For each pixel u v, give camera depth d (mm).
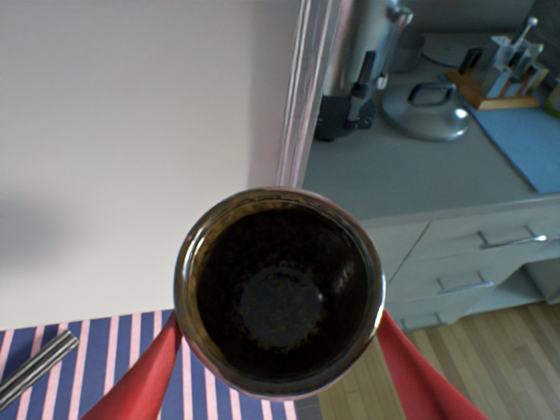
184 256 141
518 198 727
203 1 211
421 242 810
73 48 218
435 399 102
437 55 1068
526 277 1541
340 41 600
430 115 813
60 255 368
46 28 206
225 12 218
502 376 1393
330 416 1250
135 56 228
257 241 207
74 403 421
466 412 98
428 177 740
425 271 942
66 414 413
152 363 115
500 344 1474
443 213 692
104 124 262
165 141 283
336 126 738
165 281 445
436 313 1235
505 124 881
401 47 1084
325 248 199
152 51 228
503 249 942
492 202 712
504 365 1421
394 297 1039
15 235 333
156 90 249
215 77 250
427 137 809
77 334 470
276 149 312
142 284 441
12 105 238
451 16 1178
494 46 865
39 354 432
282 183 316
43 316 456
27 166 277
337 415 1254
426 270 938
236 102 268
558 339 1512
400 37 1071
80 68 228
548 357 1458
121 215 339
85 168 289
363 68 585
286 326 213
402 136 818
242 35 231
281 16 226
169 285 454
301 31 220
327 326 205
